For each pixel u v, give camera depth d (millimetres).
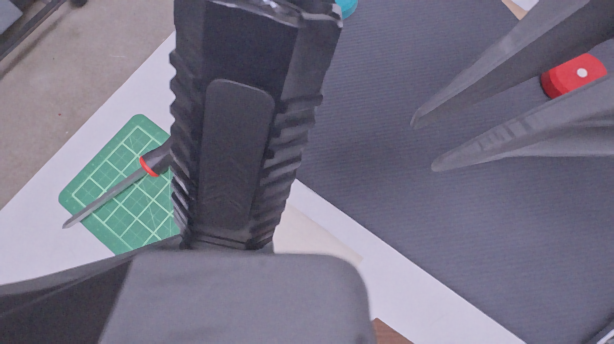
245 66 60
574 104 79
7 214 346
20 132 1386
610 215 316
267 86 62
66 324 74
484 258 310
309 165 343
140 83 381
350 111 358
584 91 77
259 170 78
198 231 94
